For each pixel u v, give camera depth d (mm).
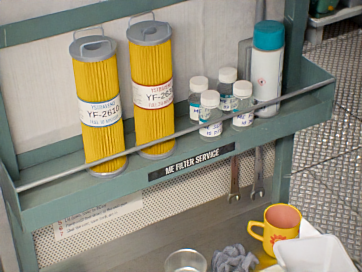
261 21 1326
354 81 3791
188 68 1379
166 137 1229
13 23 1126
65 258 1458
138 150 1303
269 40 1290
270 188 1692
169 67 1203
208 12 1331
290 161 1626
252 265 1492
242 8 1369
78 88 1158
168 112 1247
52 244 1419
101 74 1131
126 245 1537
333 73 3872
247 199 1670
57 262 1457
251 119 1346
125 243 1532
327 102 1400
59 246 1432
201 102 1297
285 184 1662
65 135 1312
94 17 1194
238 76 1446
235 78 1367
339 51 4082
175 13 1293
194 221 1613
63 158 1305
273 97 1367
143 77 1191
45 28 1158
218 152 1314
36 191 1226
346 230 2819
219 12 1345
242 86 1314
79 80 1143
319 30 4107
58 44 1203
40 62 1204
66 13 1163
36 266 1390
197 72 1396
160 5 1249
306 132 3404
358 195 2997
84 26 1193
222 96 1379
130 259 1568
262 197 1695
